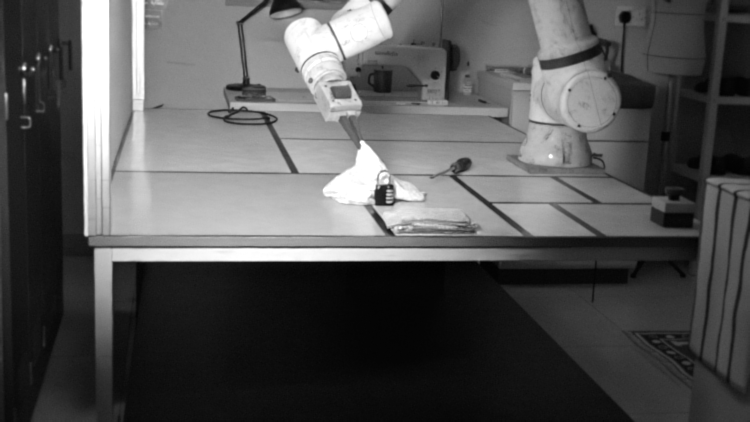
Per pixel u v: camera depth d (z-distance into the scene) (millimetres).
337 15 2797
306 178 2704
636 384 3553
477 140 3460
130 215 2227
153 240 2068
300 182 2650
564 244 2207
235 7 4679
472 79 4927
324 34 2655
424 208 2417
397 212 2280
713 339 2095
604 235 2234
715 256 2090
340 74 2621
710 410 2115
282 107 4213
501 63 4935
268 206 2367
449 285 3765
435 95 4487
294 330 3225
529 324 3378
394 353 3066
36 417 3096
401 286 3644
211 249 2100
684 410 3354
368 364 2971
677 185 5212
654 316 4289
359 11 2669
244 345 3078
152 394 2701
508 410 2698
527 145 2977
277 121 3691
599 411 2718
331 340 3151
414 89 4891
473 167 2965
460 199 2531
